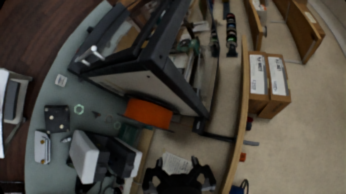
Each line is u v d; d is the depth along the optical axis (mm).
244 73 337
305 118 314
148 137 659
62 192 244
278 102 264
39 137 206
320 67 311
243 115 294
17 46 322
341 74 211
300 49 384
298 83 378
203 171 206
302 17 286
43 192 169
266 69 309
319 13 323
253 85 318
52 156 247
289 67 425
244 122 285
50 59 645
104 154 275
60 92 289
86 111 390
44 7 423
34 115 202
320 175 174
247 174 370
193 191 128
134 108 294
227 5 830
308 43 297
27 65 451
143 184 161
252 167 373
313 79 330
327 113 244
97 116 427
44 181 190
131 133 622
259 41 421
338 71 227
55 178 236
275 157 337
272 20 561
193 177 178
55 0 486
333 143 182
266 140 387
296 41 413
